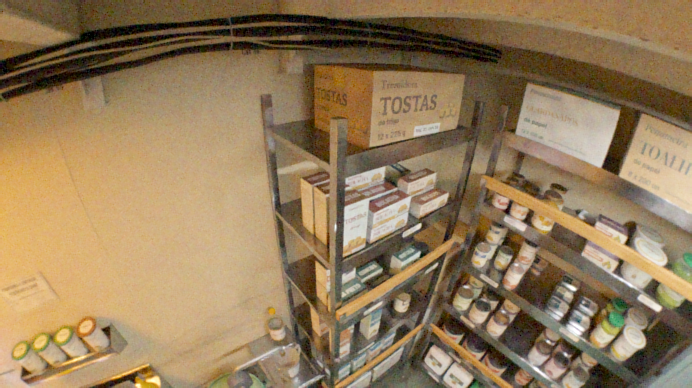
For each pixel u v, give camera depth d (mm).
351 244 865
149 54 619
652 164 567
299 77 949
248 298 1272
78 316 748
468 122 1537
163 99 704
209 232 999
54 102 498
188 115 775
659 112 694
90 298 766
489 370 1331
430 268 1305
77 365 687
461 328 1614
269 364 1308
